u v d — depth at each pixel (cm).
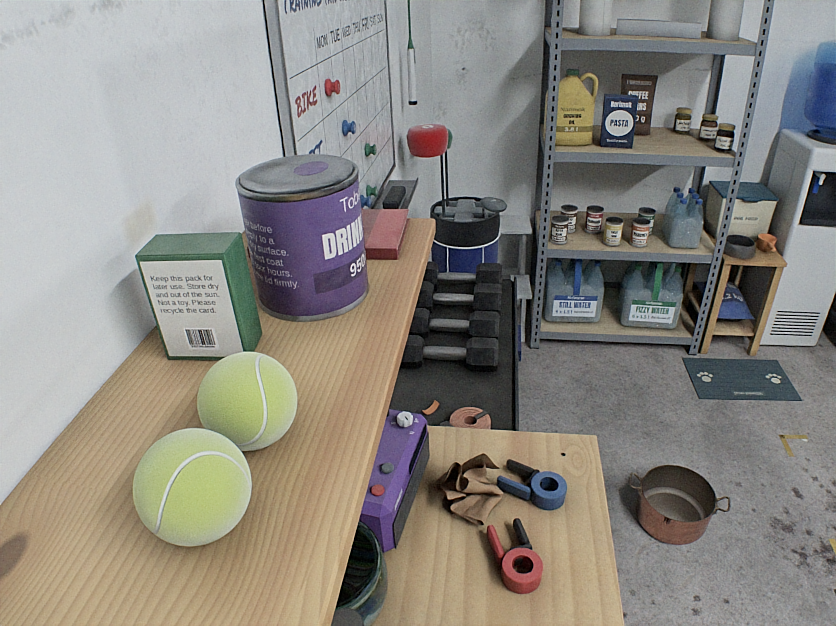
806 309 244.7
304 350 47.8
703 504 181.4
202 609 28.0
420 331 145.5
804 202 230.5
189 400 42.7
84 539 31.7
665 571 164.7
